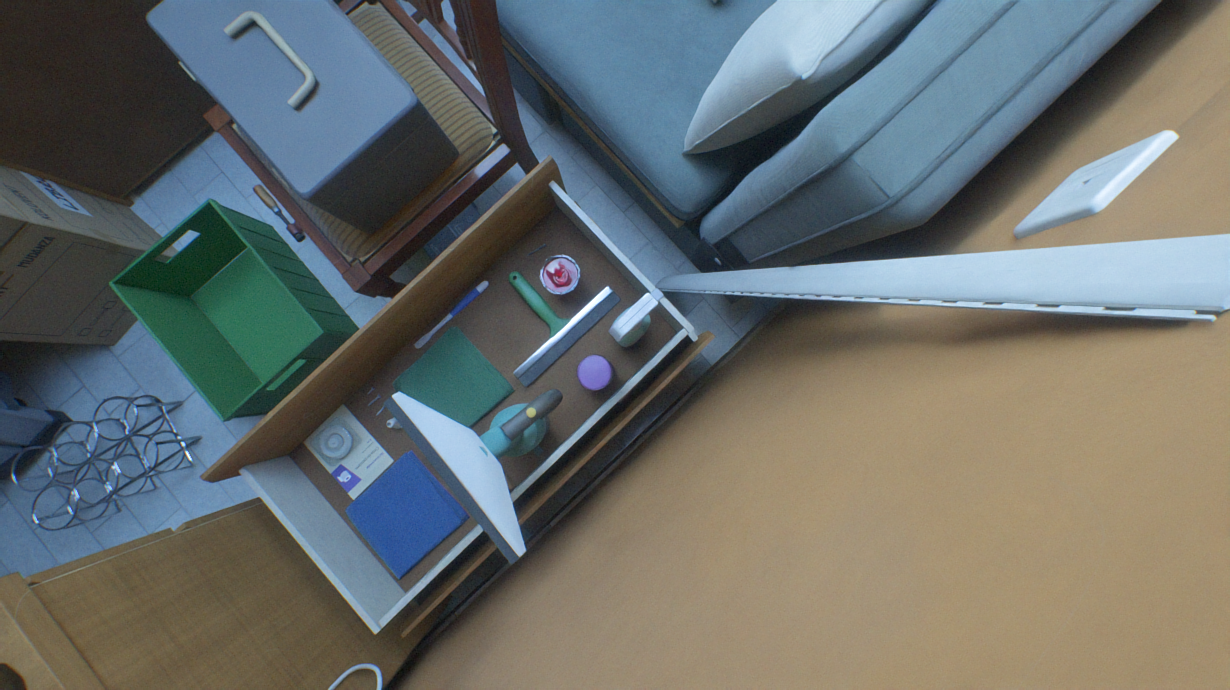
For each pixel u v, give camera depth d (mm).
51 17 1017
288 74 760
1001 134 510
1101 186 402
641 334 946
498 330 1081
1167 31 679
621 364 1071
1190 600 148
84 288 1226
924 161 497
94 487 1361
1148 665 143
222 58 764
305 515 971
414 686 935
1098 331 276
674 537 523
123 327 1381
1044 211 450
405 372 1063
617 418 1043
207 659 738
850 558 278
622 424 1029
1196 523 163
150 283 1266
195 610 774
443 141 876
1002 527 218
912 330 488
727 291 818
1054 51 504
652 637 379
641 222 1409
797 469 428
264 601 876
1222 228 270
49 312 1197
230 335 1385
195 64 763
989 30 504
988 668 174
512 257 1095
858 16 582
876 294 449
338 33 765
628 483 969
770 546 356
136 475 1363
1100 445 214
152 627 711
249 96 758
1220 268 230
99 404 1247
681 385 1366
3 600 605
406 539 1033
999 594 193
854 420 421
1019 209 538
